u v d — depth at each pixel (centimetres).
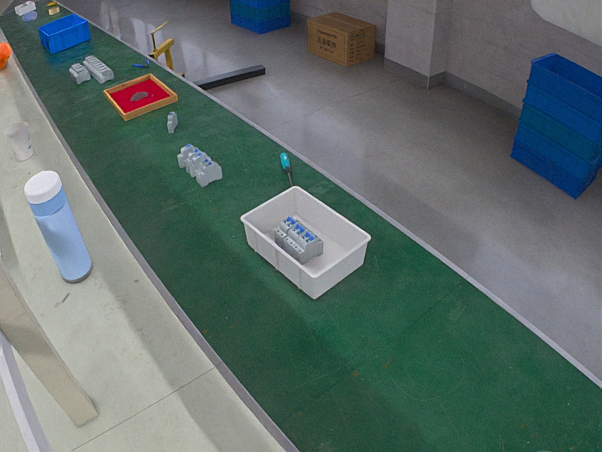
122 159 172.7
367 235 125.1
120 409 64.5
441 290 123.7
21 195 103.2
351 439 94.8
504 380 102.4
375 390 103.3
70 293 80.8
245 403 65.6
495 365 105.7
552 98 251.8
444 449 91.4
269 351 111.9
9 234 93.0
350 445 93.7
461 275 127.1
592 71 262.5
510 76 324.1
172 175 163.6
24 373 68.0
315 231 140.8
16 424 60.9
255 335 115.3
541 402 96.9
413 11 341.9
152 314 77.6
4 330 45.3
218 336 115.2
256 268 131.3
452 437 93.3
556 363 104.2
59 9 372.4
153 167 167.7
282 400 102.3
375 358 109.5
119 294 80.7
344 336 114.5
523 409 96.2
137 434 61.6
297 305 121.8
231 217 146.7
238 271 130.6
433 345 111.3
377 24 410.0
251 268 131.3
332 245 136.5
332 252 134.5
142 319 76.8
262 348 112.5
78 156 176.4
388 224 142.9
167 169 166.4
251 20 470.1
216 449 60.4
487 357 107.6
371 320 117.6
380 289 124.8
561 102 247.4
